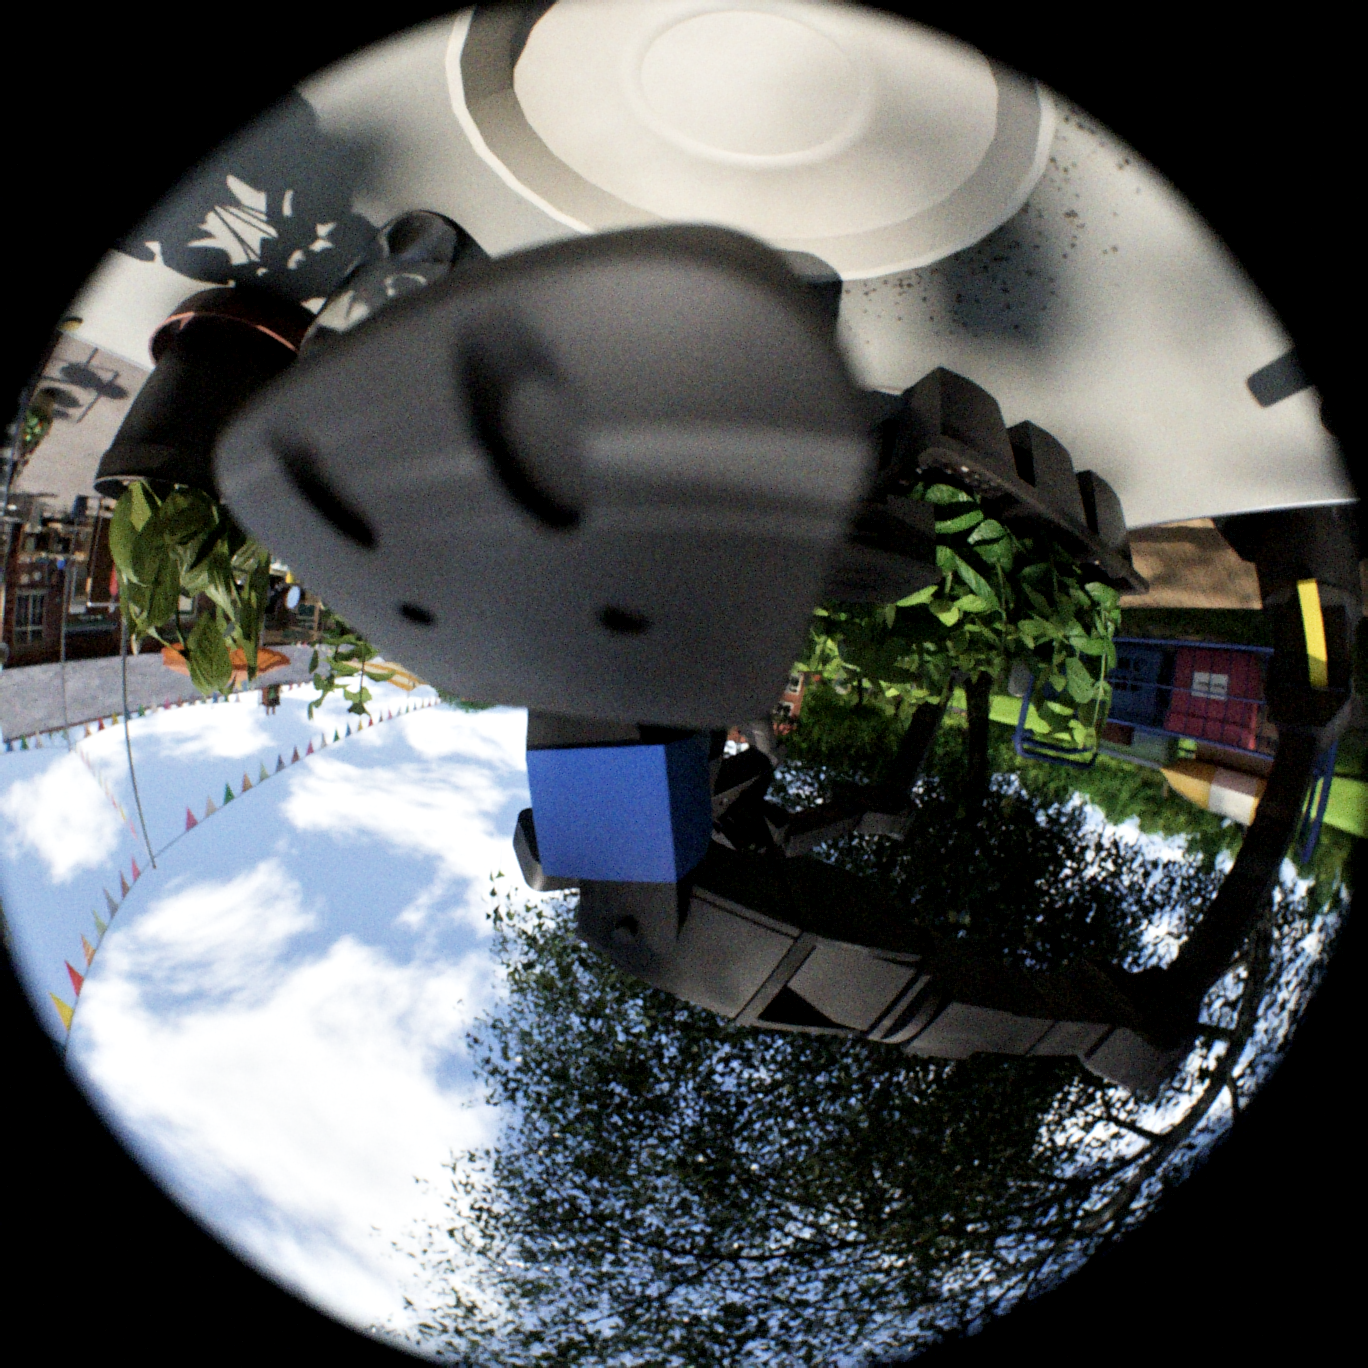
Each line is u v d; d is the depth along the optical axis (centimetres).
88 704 281.4
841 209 5.4
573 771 9.9
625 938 9.6
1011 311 6.4
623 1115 172.8
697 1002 10.0
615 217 6.7
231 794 246.7
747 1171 128.8
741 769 19.8
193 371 5.3
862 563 9.2
